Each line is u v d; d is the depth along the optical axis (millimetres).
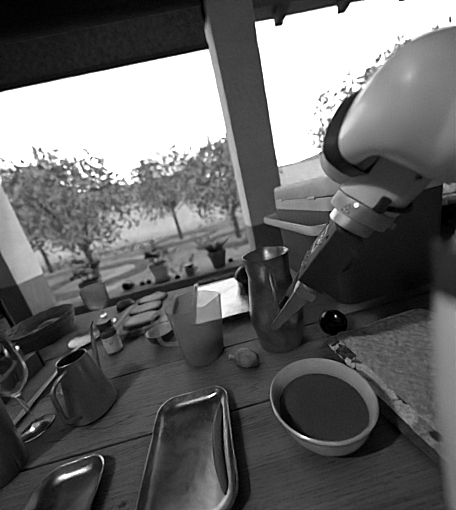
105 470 347
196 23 1537
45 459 387
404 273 609
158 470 325
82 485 330
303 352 489
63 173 4211
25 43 1465
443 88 141
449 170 171
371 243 575
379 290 614
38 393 548
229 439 337
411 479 259
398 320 469
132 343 693
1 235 1735
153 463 331
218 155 5622
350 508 248
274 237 1897
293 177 12045
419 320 454
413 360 372
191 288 1049
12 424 383
